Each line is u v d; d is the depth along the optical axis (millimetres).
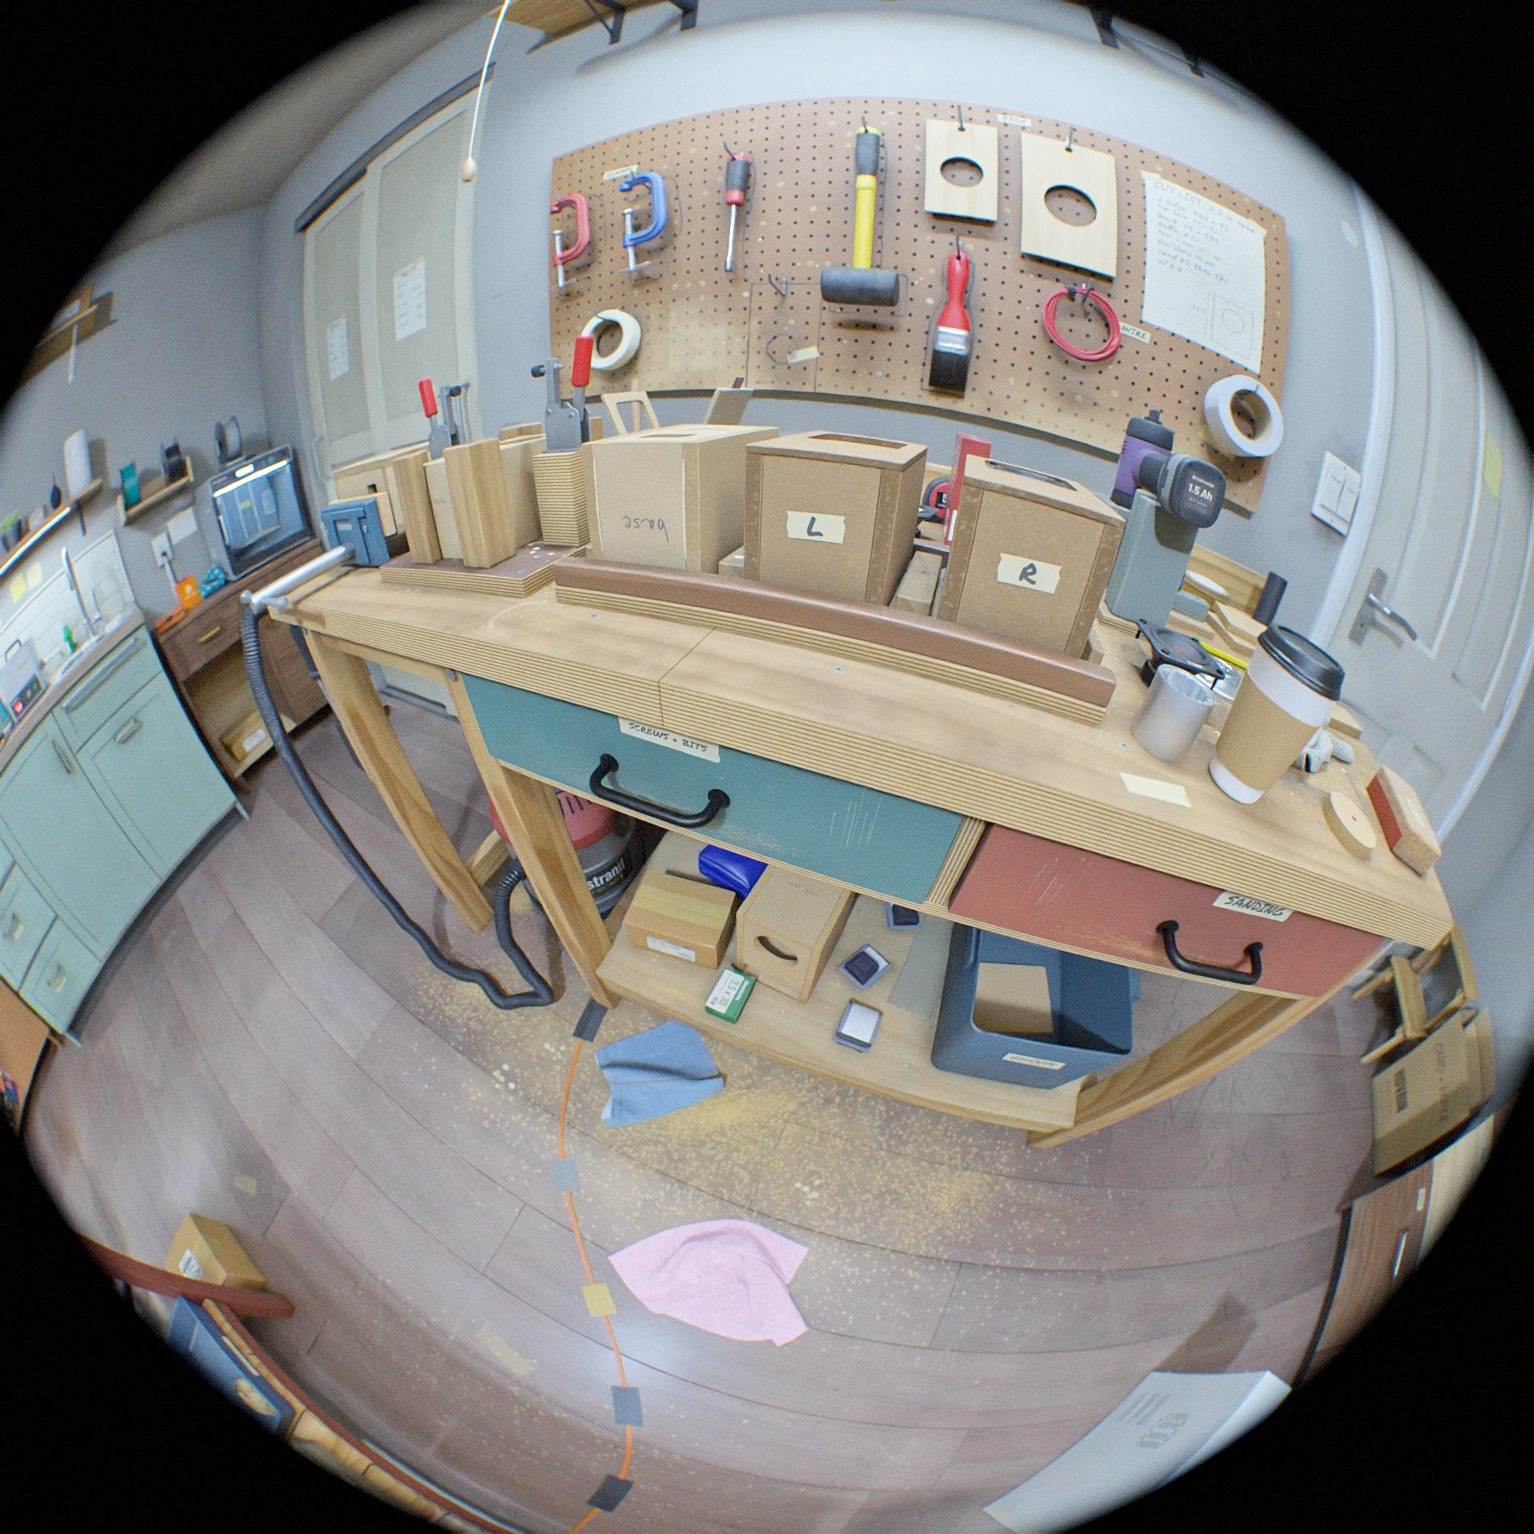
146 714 775
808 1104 834
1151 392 446
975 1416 278
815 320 573
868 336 566
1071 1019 724
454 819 1343
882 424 668
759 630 341
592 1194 672
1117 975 642
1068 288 394
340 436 1115
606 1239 607
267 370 929
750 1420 327
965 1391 335
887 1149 759
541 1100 802
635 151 408
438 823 892
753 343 626
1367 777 253
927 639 299
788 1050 756
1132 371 441
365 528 452
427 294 708
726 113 334
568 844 681
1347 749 261
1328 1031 709
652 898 875
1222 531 524
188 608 988
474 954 1032
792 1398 368
